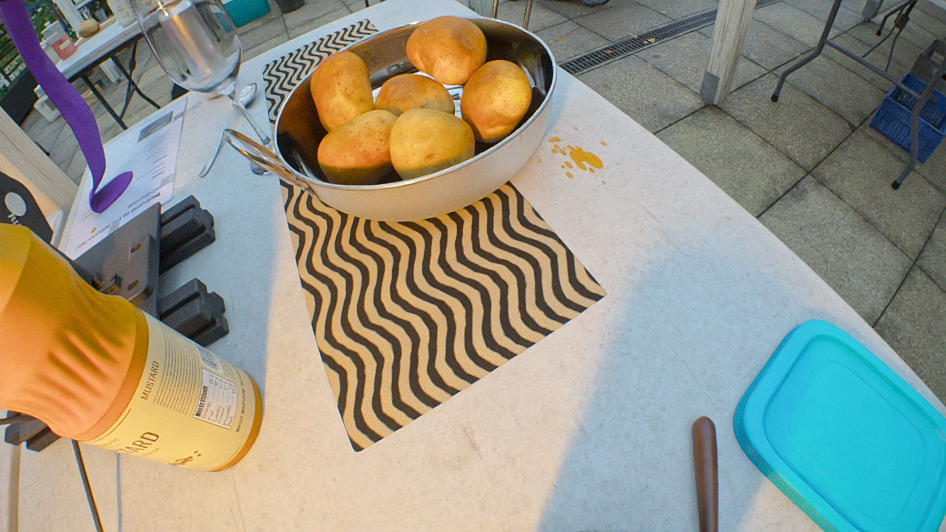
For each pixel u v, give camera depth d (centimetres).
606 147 37.2
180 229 32.0
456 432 23.0
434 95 36.3
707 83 143.4
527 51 38.2
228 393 21.3
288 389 25.4
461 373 25.2
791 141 135.8
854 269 99.6
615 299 27.5
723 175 128.6
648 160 35.6
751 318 25.1
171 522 19.0
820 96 152.0
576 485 20.3
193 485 20.8
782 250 28.1
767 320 24.8
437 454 22.2
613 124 39.2
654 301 27.0
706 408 22.0
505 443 22.3
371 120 31.8
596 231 31.3
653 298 27.2
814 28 193.4
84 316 12.9
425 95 35.9
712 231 30.0
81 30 128.2
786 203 118.2
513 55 40.4
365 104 35.1
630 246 30.1
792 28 193.5
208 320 26.4
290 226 35.2
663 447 20.9
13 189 18.7
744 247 28.7
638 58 179.2
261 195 38.6
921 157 120.5
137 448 15.1
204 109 53.5
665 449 20.8
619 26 201.7
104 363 13.3
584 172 35.4
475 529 19.2
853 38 185.7
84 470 17.5
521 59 39.7
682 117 149.5
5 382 8.7
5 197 17.7
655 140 37.1
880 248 102.1
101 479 20.4
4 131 38.0
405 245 32.3
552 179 35.3
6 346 8.7
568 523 19.0
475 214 33.6
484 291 29.0
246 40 266.5
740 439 20.1
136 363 14.9
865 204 113.3
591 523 18.8
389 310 28.7
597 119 39.9
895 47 179.0
